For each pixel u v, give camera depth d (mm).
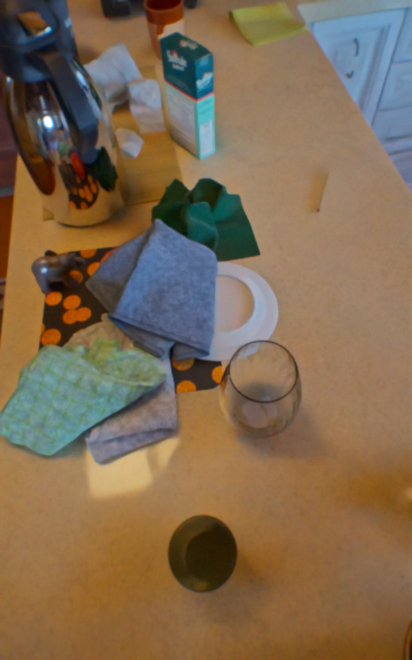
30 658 417
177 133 782
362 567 441
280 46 976
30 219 729
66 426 485
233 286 614
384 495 476
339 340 579
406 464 492
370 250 656
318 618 421
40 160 597
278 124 828
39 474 507
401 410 525
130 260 558
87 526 475
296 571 443
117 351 538
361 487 481
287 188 735
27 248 695
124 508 483
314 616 422
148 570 450
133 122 848
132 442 505
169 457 510
